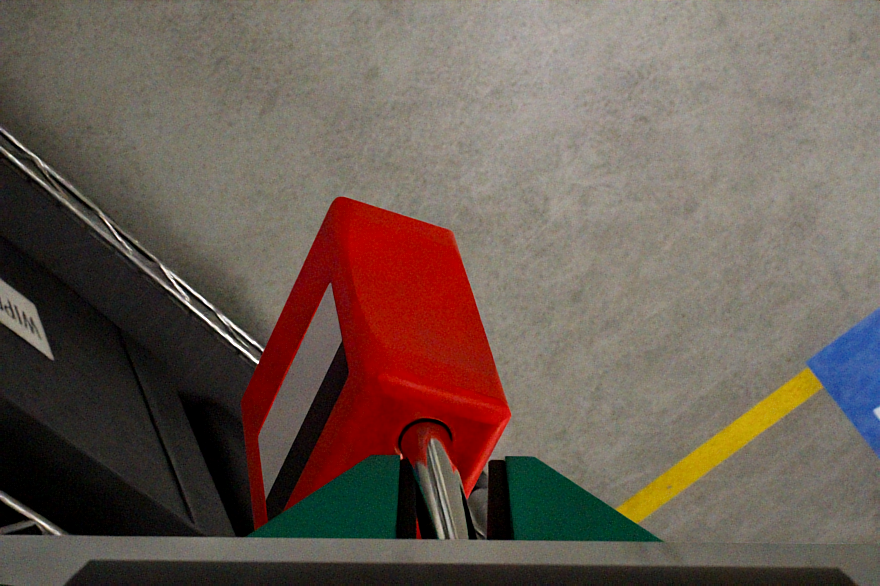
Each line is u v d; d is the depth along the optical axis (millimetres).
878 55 1577
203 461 1194
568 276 1606
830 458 1916
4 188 1136
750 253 1674
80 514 1039
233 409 1325
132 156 1360
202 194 1405
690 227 1624
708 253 1654
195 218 1417
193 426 1292
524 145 1494
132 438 1108
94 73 1304
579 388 1703
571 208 1557
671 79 1508
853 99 1599
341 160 1434
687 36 1485
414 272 252
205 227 1426
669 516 1877
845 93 1591
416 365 229
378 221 259
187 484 1138
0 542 167
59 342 1109
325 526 201
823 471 1926
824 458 1912
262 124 1385
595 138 1517
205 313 1276
